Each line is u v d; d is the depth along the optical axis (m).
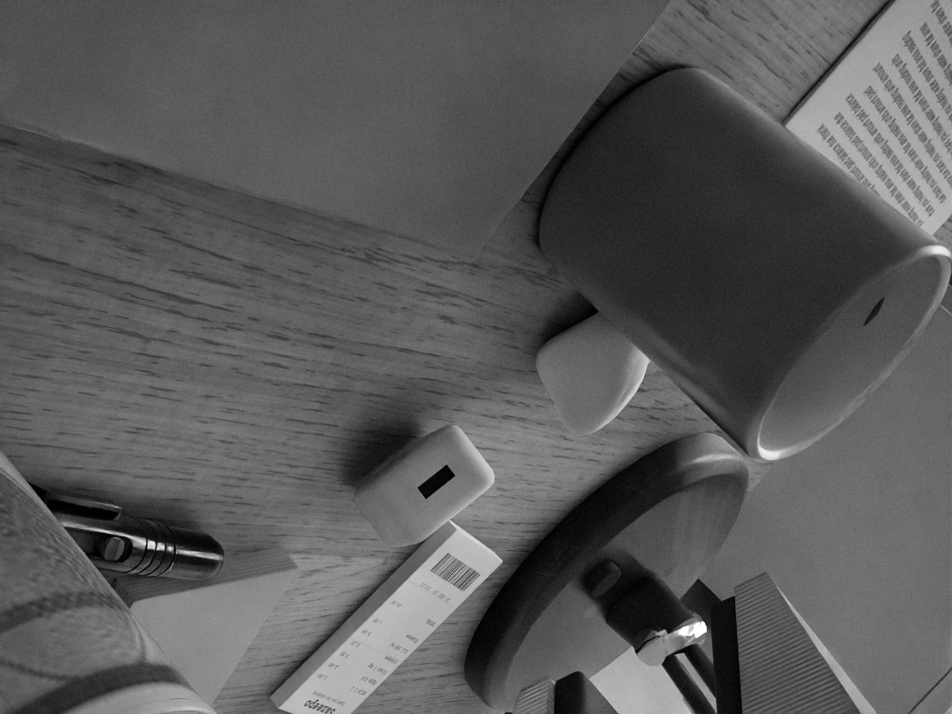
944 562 1.338
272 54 0.382
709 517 0.812
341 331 0.528
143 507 0.524
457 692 0.815
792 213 0.507
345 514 0.614
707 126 0.527
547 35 0.446
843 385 0.562
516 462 0.679
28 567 0.373
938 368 1.355
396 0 0.397
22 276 0.417
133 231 0.432
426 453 0.568
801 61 0.604
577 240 0.543
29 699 0.349
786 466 1.408
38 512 0.395
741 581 1.418
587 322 0.605
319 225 0.483
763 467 0.882
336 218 0.442
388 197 0.450
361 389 0.561
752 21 0.562
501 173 0.478
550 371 0.615
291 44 0.384
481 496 0.680
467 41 0.426
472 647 0.781
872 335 0.560
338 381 0.548
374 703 0.756
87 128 0.360
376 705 0.759
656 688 1.246
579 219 0.540
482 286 0.566
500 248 0.557
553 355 0.611
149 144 0.376
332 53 0.395
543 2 0.435
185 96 0.373
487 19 0.425
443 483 0.567
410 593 0.683
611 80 0.531
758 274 0.503
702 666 0.799
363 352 0.546
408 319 0.550
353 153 0.427
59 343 0.444
